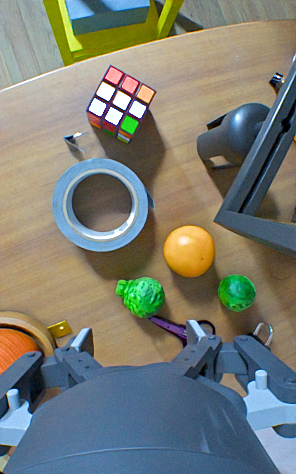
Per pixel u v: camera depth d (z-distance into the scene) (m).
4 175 0.294
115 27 0.763
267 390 0.099
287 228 0.139
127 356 0.385
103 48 0.787
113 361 0.382
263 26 0.317
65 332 0.352
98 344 0.370
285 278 0.416
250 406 0.090
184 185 0.344
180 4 0.616
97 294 0.353
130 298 0.319
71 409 0.052
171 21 0.701
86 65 0.286
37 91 0.281
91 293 0.350
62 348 0.138
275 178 0.371
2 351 0.276
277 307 0.426
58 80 0.284
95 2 0.651
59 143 0.300
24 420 0.086
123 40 0.782
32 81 0.277
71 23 0.672
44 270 0.330
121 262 0.350
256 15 1.050
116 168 0.278
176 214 0.351
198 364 0.108
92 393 0.057
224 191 0.359
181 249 0.300
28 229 0.314
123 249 0.346
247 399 0.095
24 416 0.088
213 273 0.384
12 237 0.312
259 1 1.035
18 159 0.294
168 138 0.326
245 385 0.124
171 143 0.328
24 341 0.309
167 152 0.330
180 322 0.391
